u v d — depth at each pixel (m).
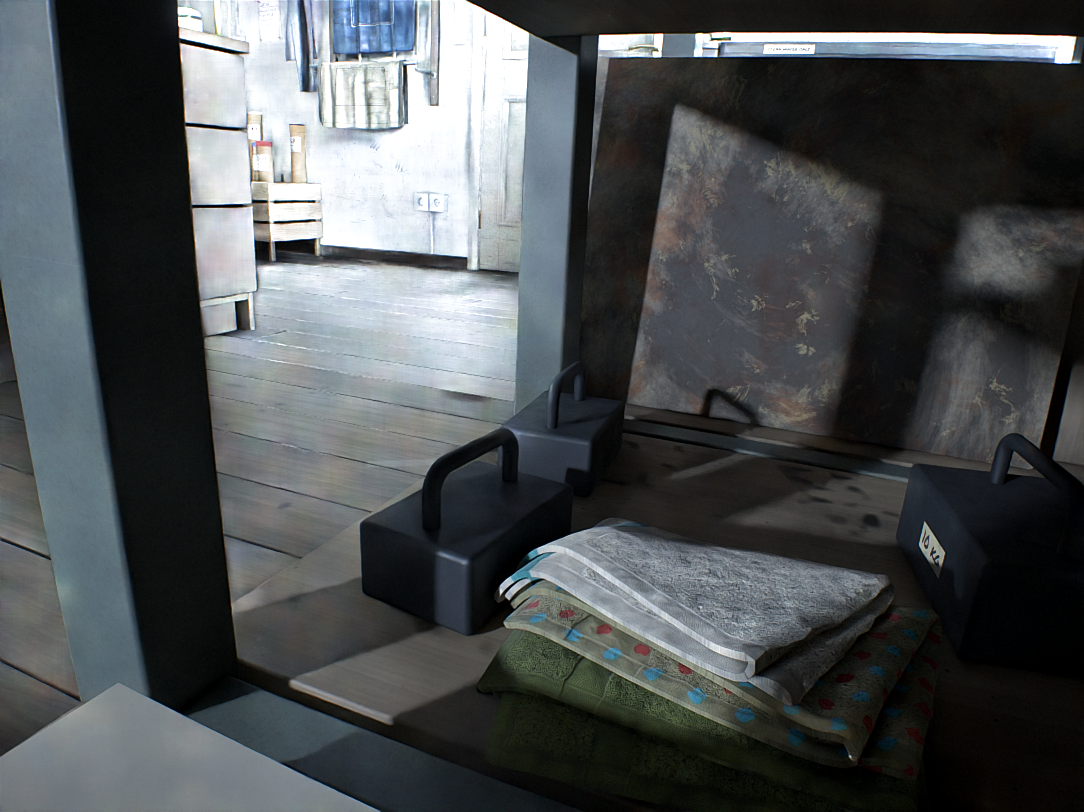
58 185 0.268
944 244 0.748
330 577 0.490
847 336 0.802
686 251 0.853
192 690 0.366
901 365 0.786
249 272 1.939
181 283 0.321
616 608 0.372
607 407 0.712
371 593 0.464
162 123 0.297
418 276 3.259
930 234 0.752
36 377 0.306
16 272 0.292
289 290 2.715
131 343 0.302
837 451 0.788
